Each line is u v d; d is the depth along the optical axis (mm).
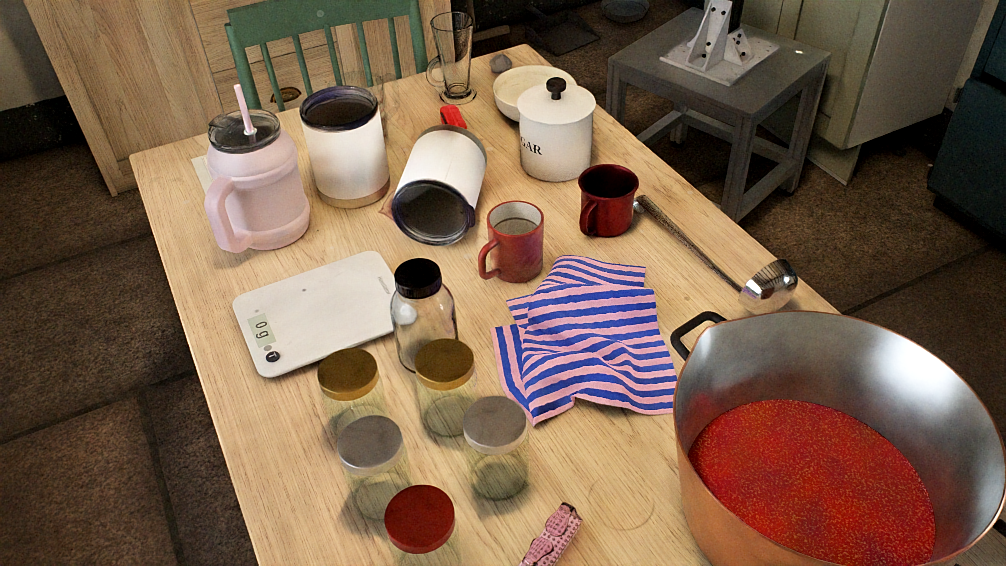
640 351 1078
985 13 2341
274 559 885
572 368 1031
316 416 1023
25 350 2177
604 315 1101
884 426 941
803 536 860
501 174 1379
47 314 2272
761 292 1066
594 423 1001
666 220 1245
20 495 1851
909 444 917
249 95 1706
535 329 1106
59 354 2162
